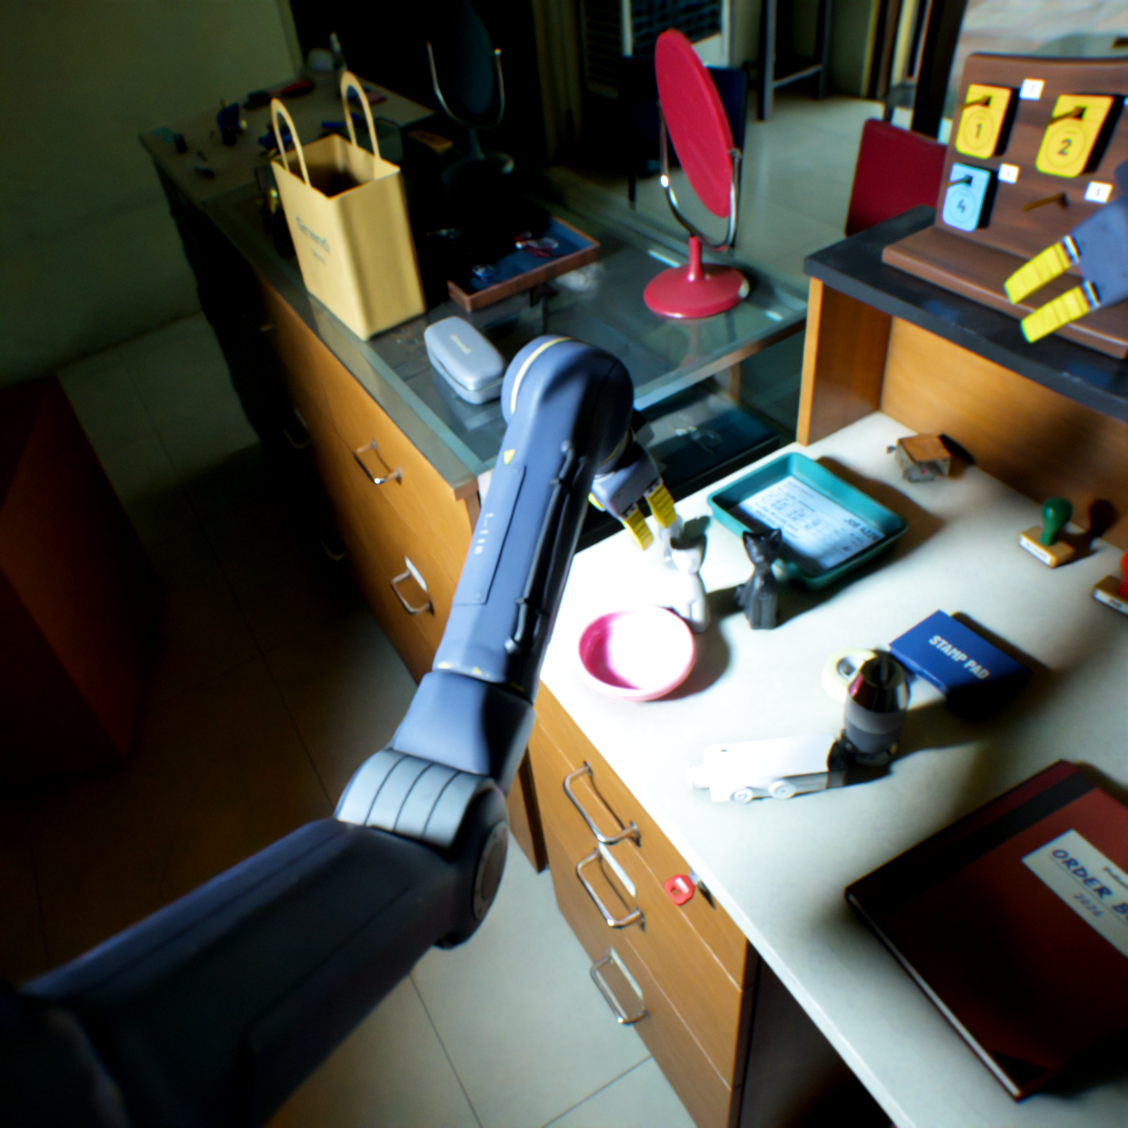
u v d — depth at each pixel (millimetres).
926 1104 634
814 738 829
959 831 750
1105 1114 618
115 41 3073
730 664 940
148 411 3183
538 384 673
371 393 1207
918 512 1042
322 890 428
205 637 2293
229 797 1922
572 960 1538
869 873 743
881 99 3907
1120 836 721
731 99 2034
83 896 1818
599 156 4036
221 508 2682
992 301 868
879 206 1708
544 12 3702
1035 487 1011
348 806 565
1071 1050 627
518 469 663
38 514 1861
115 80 3135
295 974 386
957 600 941
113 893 1810
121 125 3217
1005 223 896
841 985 700
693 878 854
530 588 629
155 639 2325
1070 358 798
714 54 3683
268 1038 357
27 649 1806
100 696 1981
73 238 3344
